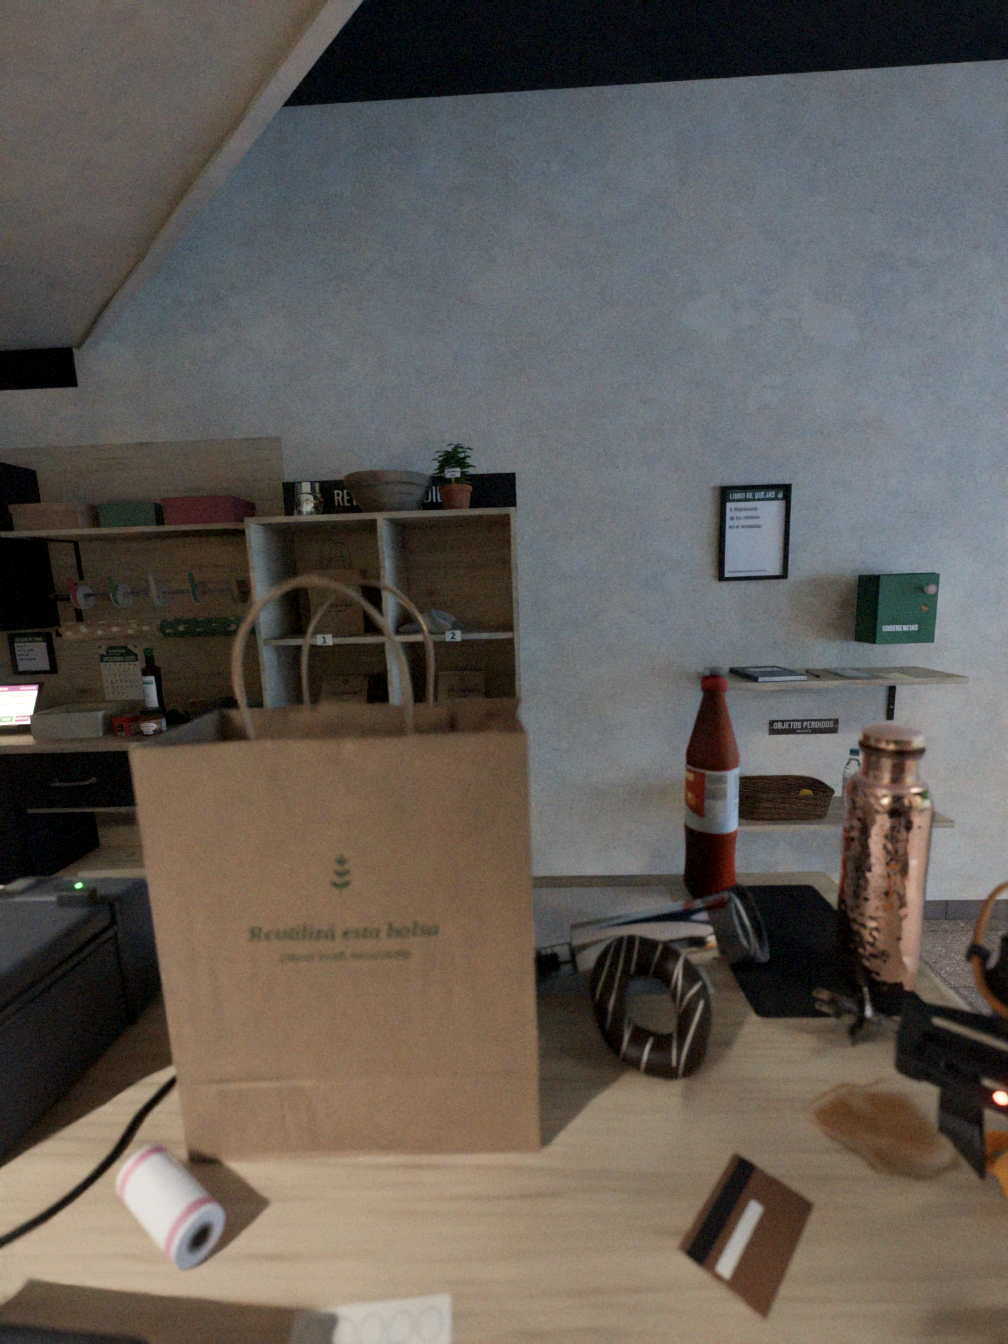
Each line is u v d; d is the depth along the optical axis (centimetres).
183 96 103.6
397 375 203.1
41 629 220.4
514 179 192.0
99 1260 36.6
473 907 39.4
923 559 207.7
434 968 39.9
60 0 86.3
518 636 181.5
